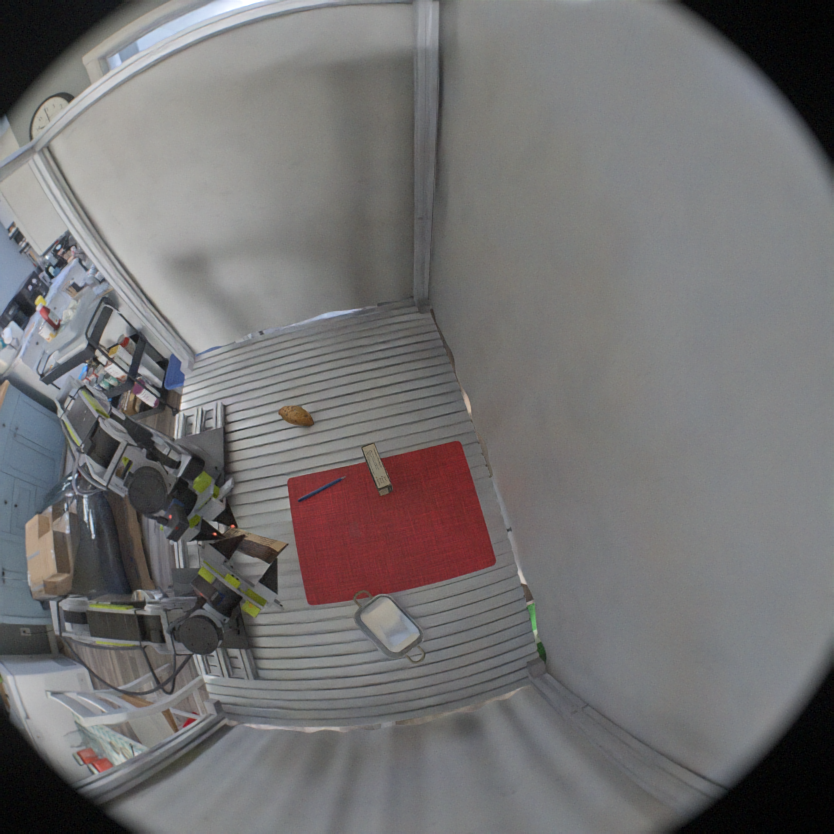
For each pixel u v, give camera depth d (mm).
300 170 519
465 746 336
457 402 849
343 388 863
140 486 289
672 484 208
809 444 62
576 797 114
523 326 431
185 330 831
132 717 390
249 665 510
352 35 239
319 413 831
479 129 331
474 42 196
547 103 183
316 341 952
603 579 320
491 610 603
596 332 286
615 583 292
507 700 482
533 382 469
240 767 252
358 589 633
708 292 128
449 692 514
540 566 531
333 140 465
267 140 421
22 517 865
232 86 271
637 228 179
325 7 161
